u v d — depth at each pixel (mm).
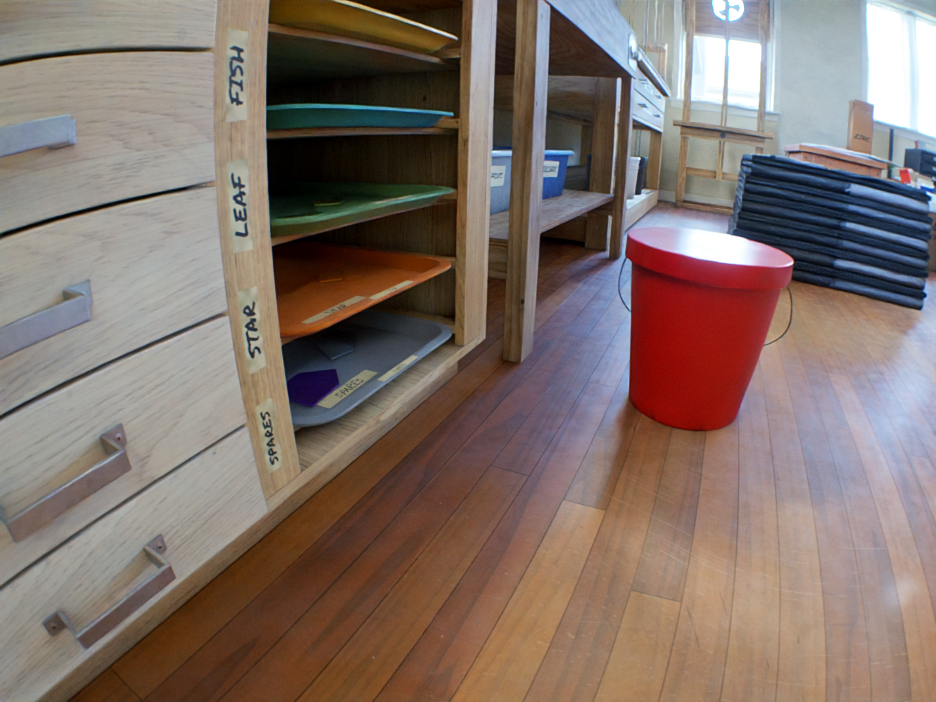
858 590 451
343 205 676
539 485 669
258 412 445
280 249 891
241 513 416
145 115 264
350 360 731
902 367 1052
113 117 242
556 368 1009
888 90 3019
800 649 394
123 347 288
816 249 1713
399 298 952
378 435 753
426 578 511
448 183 834
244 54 340
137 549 309
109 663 333
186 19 265
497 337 1148
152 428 319
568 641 438
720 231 2810
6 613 191
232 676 366
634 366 848
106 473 253
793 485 652
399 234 906
